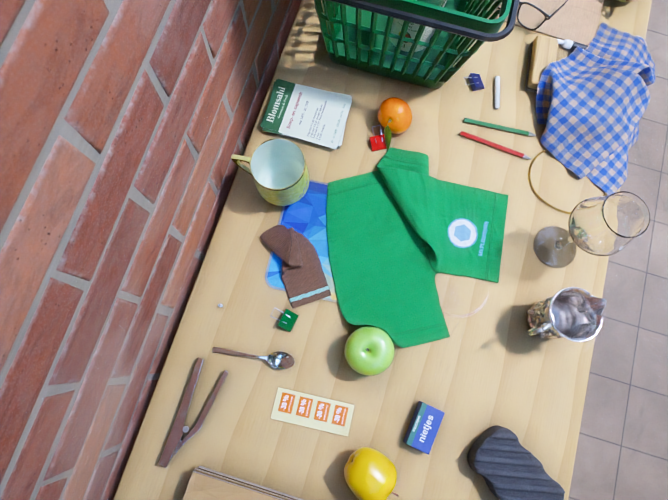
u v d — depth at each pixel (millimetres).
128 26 417
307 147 861
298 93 869
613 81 843
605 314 1587
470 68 914
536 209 855
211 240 814
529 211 854
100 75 399
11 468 451
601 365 1548
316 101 868
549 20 943
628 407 1522
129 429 746
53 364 469
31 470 487
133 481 723
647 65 855
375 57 906
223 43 652
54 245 407
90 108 399
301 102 866
